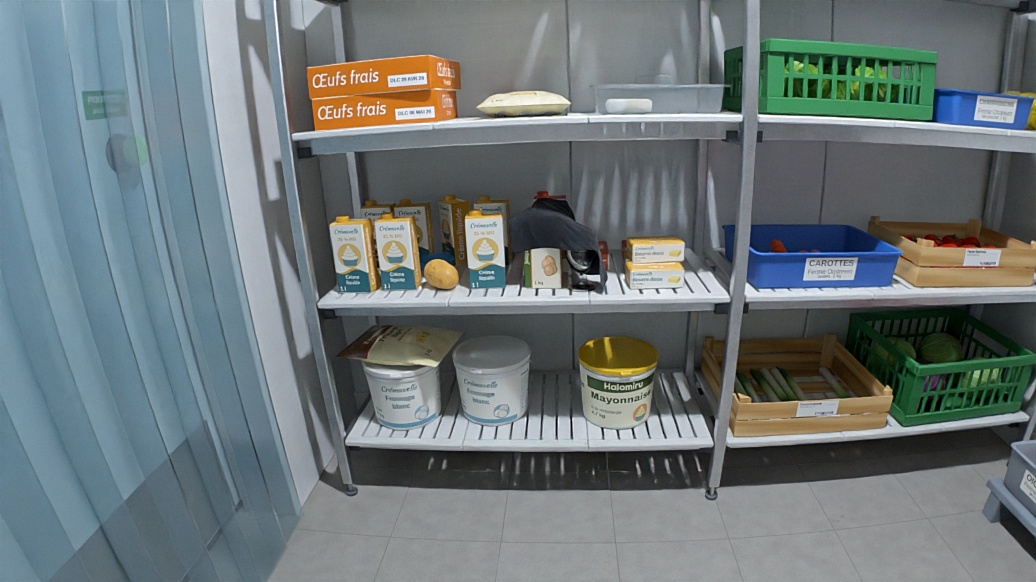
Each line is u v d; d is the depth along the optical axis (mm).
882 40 1410
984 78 1405
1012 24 1302
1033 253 1169
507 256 1554
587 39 1495
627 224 1672
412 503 1519
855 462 1541
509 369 1469
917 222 1467
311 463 1580
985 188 1523
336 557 1317
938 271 1223
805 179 1578
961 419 1364
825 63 1395
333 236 1352
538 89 1554
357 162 1636
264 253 1355
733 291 1252
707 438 1420
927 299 1266
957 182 1528
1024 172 1426
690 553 1282
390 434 1518
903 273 1302
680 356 1811
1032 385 1406
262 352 1335
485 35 1511
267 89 1348
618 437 1481
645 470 1613
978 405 1390
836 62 1093
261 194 1337
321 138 1247
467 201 1551
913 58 1062
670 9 1447
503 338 1646
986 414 1341
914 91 1093
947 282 1229
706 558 1261
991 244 1365
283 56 1155
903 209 1578
